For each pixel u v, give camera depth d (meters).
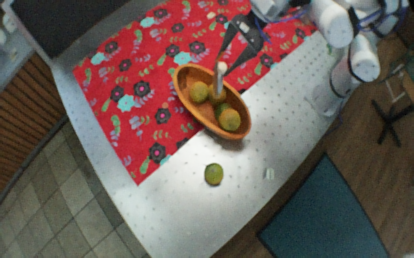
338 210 1.579
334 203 1.598
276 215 1.590
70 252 1.483
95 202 1.618
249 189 0.842
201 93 0.870
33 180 1.650
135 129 0.909
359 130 1.792
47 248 1.474
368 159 1.707
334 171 1.677
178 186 0.846
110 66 1.002
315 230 1.541
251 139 0.898
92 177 1.675
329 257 1.464
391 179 1.638
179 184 0.848
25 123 1.361
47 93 1.376
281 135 0.903
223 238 0.790
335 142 1.758
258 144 0.892
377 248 1.438
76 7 0.902
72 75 0.997
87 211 1.594
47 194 1.619
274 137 0.900
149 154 0.880
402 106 1.893
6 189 1.574
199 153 0.882
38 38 0.838
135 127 0.912
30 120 1.380
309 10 0.412
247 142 0.895
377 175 1.658
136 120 0.920
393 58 2.123
